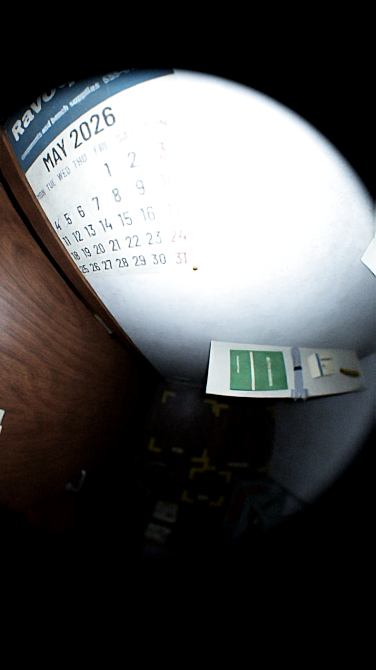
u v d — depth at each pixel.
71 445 0.307
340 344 0.183
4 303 0.173
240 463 0.636
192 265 0.205
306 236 0.091
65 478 0.226
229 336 0.351
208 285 0.233
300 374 0.224
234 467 0.629
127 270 0.254
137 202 0.140
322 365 0.189
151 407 1.239
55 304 0.302
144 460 0.874
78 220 0.176
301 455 0.284
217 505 0.394
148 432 1.048
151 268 0.235
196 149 0.070
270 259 0.146
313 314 0.175
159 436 1.023
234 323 0.298
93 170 0.104
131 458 0.902
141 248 0.204
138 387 0.898
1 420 0.130
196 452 0.840
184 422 1.067
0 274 0.156
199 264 0.200
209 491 0.528
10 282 0.180
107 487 0.675
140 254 0.215
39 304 0.257
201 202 0.123
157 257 0.212
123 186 0.123
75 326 0.377
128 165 0.098
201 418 1.050
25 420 0.187
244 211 0.112
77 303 0.377
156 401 1.271
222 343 0.382
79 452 0.332
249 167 0.067
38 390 0.244
